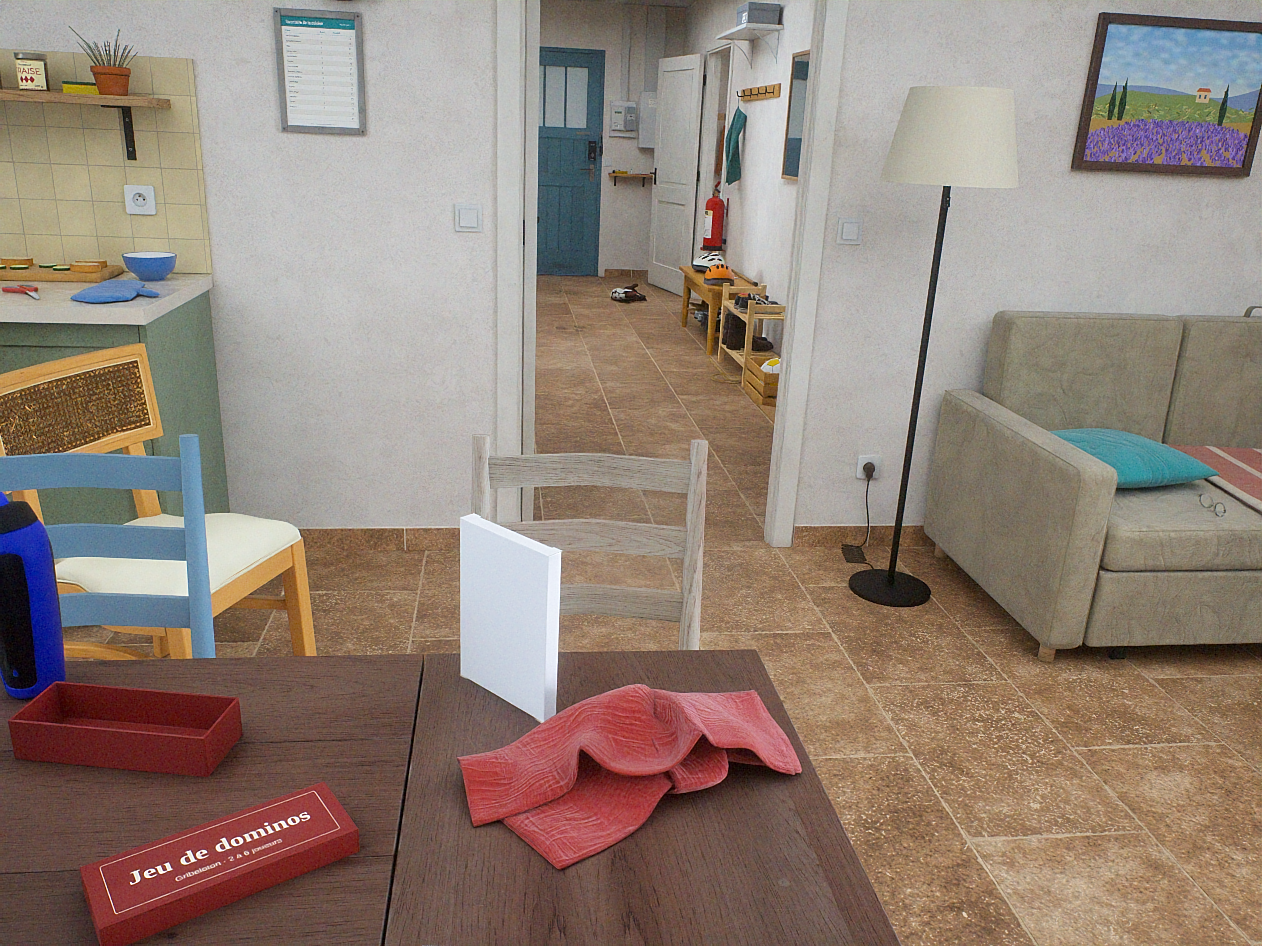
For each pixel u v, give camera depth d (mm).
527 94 3032
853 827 2083
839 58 2980
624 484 1610
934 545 3576
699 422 4994
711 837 918
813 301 3220
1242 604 2741
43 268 2787
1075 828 2112
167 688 1111
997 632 2957
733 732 992
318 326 3068
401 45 2836
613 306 8233
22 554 1020
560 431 4737
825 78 2994
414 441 3227
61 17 2711
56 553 1515
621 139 9509
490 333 3140
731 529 3644
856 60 2999
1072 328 3189
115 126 2807
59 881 826
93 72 2650
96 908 768
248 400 3118
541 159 9494
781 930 814
